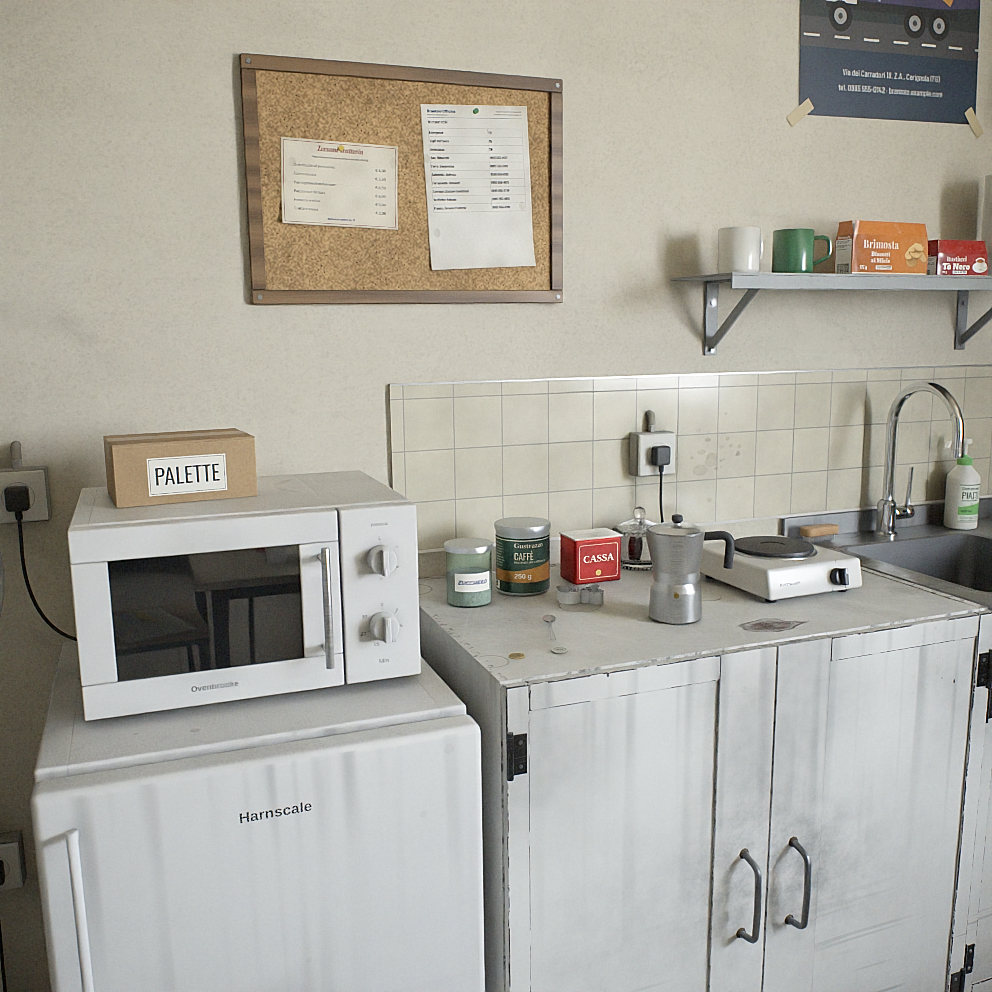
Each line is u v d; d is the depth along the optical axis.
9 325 1.558
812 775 1.524
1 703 1.644
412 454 1.826
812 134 2.038
